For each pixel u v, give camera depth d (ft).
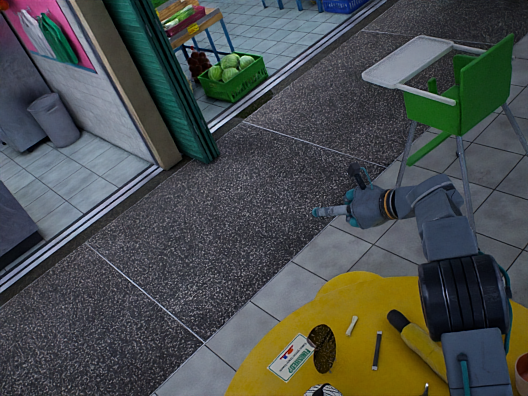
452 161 9.658
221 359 7.916
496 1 13.764
